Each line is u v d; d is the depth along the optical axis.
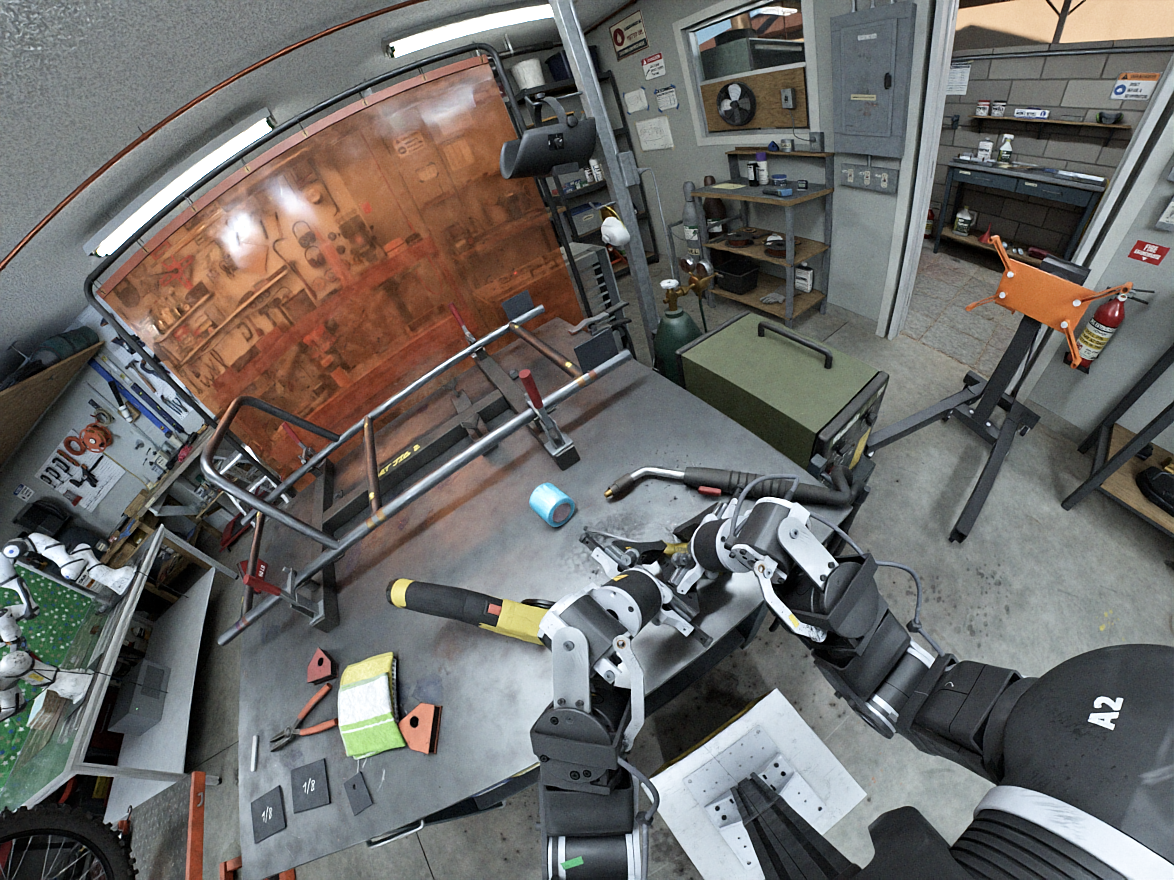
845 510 0.443
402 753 0.393
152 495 1.815
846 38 0.815
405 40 1.083
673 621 0.339
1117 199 0.493
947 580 0.959
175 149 0.827
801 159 1.527
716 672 1.096
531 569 0.542
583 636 0.245
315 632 0.573
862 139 1.116
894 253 1.436
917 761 0.666
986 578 0.888
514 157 0.870
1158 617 0.477
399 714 0.434
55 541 0.934
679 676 0.967
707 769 0.587
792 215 1.480
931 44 0.663
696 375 0.892
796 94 1.261
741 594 0.426
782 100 1.323
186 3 0.335
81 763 0.595
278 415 0.682
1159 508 0.524
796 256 1.738
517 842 0.860
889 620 0.236
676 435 0.627
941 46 0.630
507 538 0.592
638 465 0.610
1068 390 0.917
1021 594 0.790
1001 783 0.080
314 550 0.667
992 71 1.182
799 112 1.332
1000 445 1.023
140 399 1.812
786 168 1.652
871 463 0.873
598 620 0.265
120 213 0.809
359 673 0.469
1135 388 0.630
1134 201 0.421
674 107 1.913
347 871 0.817
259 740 0.436
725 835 0.479
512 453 0.723
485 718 0.409
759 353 0.816
